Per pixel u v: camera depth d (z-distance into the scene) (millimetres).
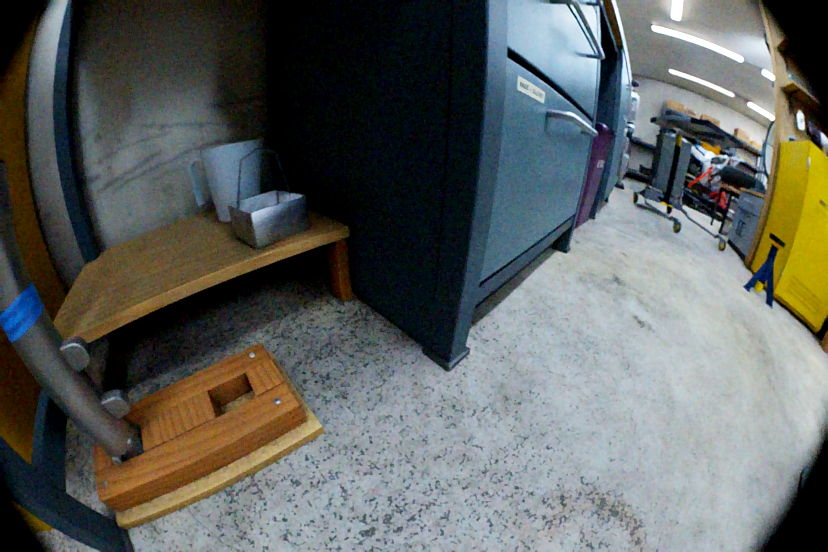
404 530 181
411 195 302
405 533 178
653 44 1845
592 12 316
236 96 483
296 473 225
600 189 977
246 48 431
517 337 416
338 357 377
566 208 536
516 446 256
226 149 380
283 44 392
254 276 564
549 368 356
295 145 484
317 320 446
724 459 131
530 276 587
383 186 333
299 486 213
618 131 881
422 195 290
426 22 191
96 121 252
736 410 184
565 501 187
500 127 223
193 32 317
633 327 420
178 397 225
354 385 336
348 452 254
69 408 85
